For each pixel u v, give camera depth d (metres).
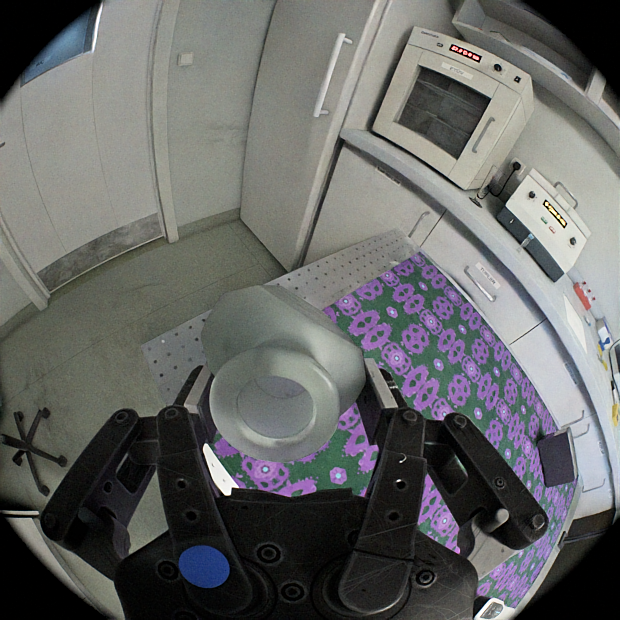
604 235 0.470
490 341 0.522
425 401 0.388
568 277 0.693
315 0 0.376
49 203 0.619
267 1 0.448
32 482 0.339
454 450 0.061
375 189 0.773
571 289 0.615
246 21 0.523
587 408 0.375
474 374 0.449
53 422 0.599
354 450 0.317
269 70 0.745
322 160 0.843
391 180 0.708
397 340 0.449
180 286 1.218
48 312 0.859
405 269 0.579
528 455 0.352
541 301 0.459
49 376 0.702
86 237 0.936
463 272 0.661
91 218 0.892
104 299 1.037
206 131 0.965
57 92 0.267
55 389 0.688
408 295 0.528
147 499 0.616
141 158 0.886
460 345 0.485
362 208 0.856
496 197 0.854
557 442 0.310
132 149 0.810
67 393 0.712
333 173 0.874
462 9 0.257
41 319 0.819
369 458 0.314
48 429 0.565
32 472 0.342
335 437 0.323
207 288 1.256
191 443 0.058
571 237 0.427
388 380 0.101
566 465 0.259
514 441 0.370
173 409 0.067
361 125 0.789
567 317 0.437
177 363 0.326
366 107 0.716
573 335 0.399
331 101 0.658
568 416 0.446
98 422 0.715
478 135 0.484
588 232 0.380
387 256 0.590
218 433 0.288
